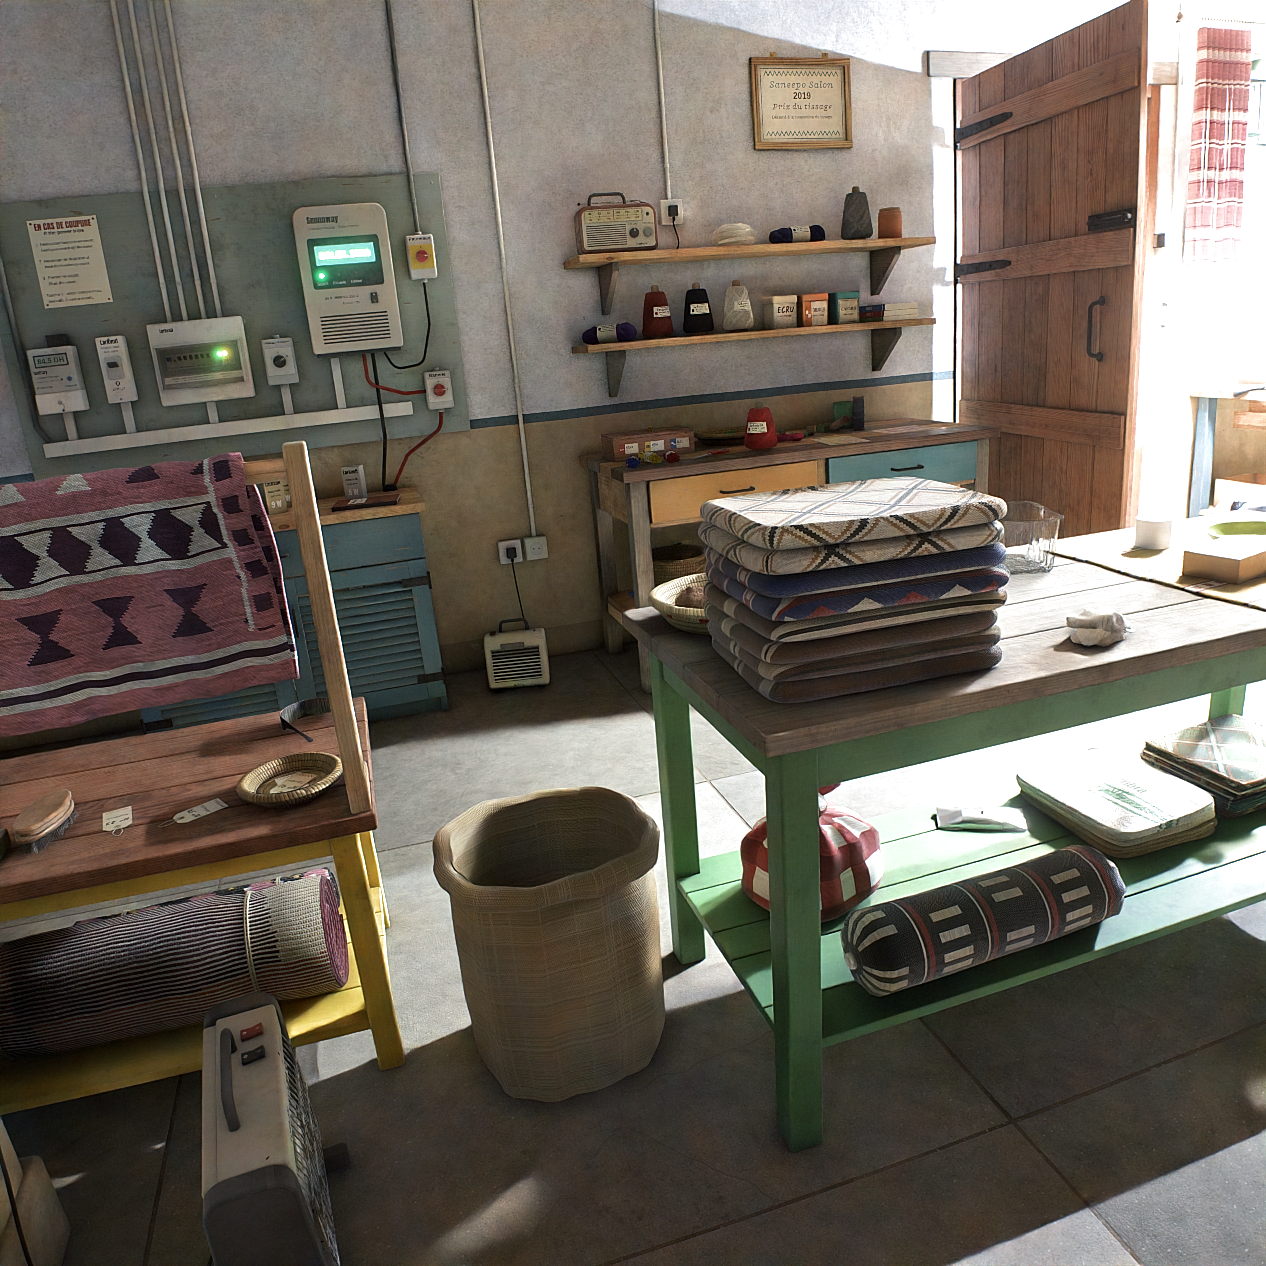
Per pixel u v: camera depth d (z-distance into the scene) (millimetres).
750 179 3479
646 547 3128
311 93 2986
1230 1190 1245
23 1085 1489
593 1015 1481
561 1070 1500
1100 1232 1210
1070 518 3348
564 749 2886
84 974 1489
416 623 3155
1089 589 1594
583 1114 1503
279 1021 1343
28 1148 1495
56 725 1278
